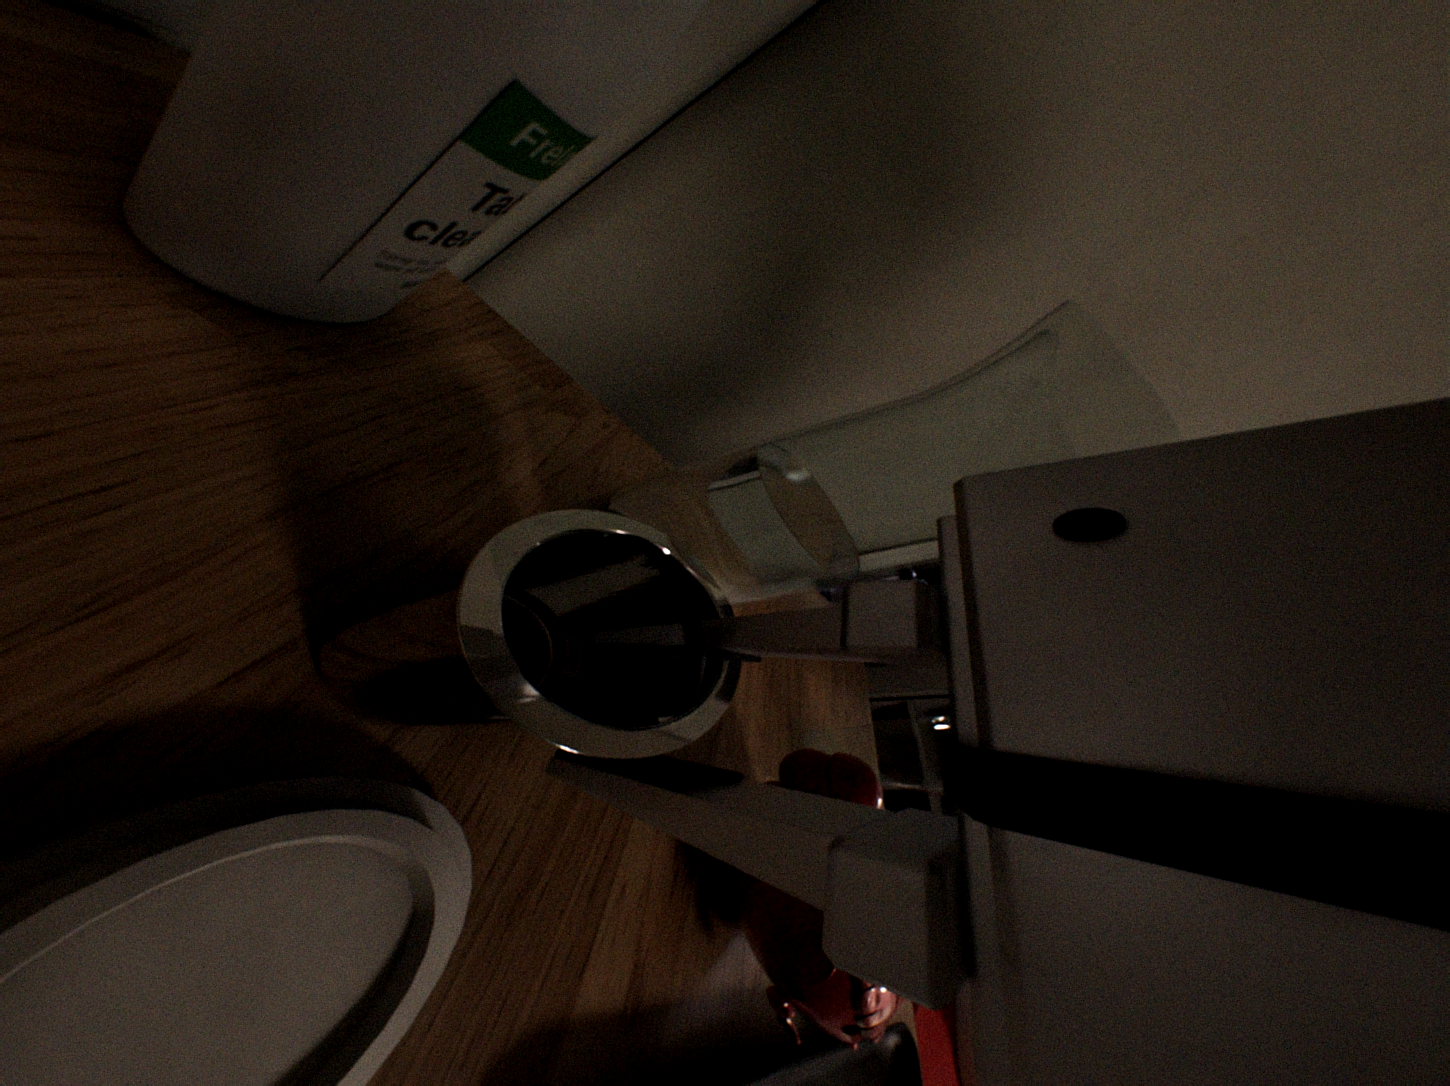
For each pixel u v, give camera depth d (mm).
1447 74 358
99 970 65
